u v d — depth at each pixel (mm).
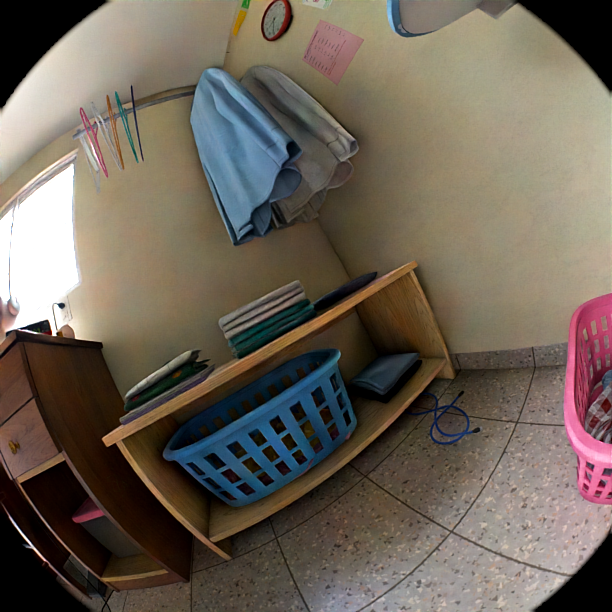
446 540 197
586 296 238
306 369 802
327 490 493
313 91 599
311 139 555
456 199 466
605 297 170
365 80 432
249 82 550
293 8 310
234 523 358
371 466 512
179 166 826
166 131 816
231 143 510
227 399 715
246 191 525
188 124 872
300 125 557
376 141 560
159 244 752
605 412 113
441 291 653
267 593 193
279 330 524
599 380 183
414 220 617
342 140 498
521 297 415
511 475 230
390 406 600
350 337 996
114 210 678
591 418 141
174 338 725
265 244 926
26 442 133
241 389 741
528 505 147
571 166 161
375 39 296
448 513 252
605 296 171
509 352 493
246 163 514
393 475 438
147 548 215
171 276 756
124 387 610
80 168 587
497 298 484
